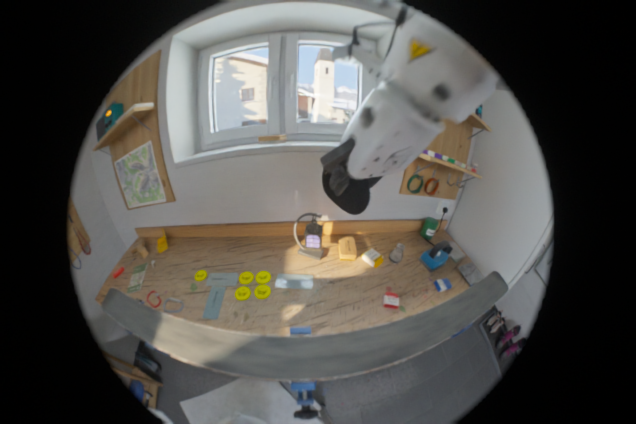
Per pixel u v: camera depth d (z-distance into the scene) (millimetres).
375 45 384
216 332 241
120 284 342
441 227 792
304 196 653
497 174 366
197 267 539
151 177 479
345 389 693
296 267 579
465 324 213
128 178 436
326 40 377
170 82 272
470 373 429
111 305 163
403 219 754
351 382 738
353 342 245
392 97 84
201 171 537
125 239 688
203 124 588
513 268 276
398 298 434
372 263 572
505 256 341
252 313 414
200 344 208
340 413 524
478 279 429
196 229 676
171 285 441
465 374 453
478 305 239
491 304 220
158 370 468
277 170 578
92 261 309
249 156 533
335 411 542
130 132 304
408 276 529
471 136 421
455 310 256
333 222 714
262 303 446
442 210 707
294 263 595
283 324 393
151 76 185
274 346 237
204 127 599
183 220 664
